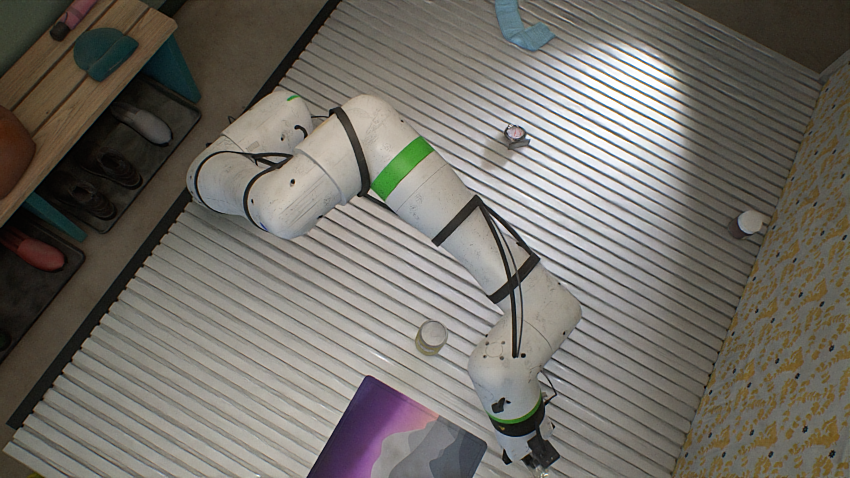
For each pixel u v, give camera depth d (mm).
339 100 1674
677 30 1862
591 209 1647
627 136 1725
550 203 1641
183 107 2592
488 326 1526
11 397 2199
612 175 1683
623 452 1465
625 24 1839
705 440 1397
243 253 1523
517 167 1664
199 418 1411
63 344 2269
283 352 1461
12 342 2250
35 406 1376
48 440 1368
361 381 1458
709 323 1582
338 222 1570
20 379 2220
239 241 1536
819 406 1085
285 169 1011
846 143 1507
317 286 1528
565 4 1841
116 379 1408
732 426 1320
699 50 1843
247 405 1418
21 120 2033
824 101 1768
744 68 1831
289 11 2787
